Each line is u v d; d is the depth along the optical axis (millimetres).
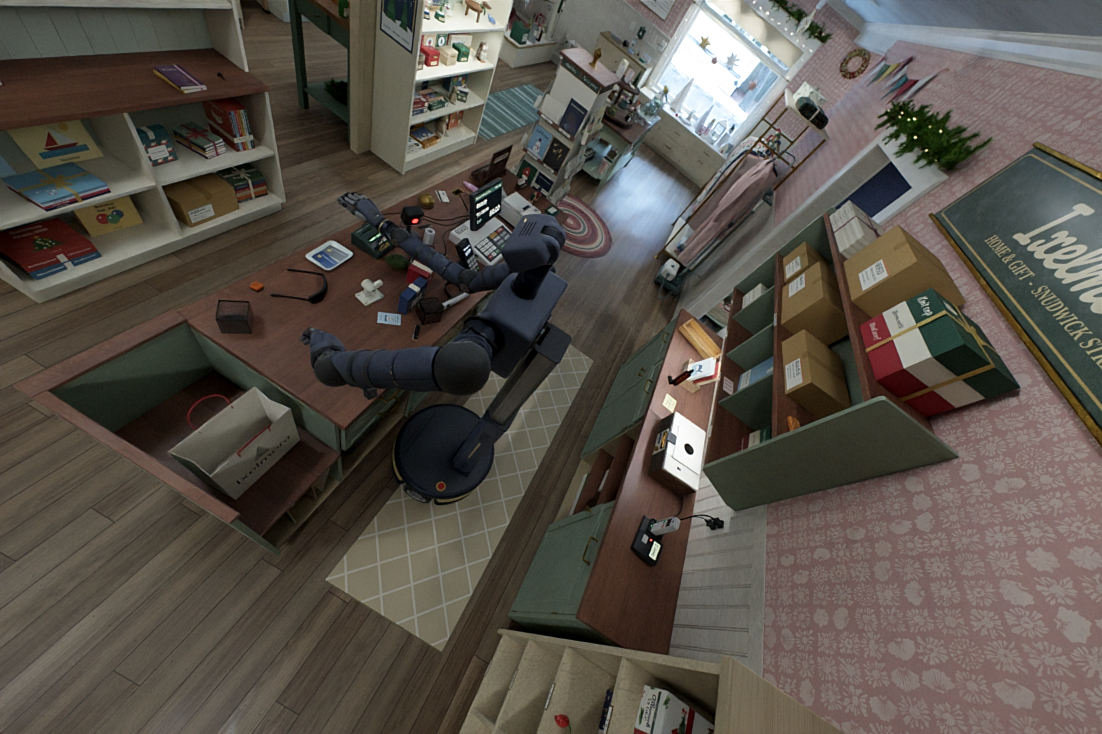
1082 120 1224
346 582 1705
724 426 1531
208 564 1543
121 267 1940
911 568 868
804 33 5154
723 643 1153
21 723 1180
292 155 2876
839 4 4905
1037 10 1448
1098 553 653
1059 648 626
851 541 1020
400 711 1569
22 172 1580
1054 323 909
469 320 959
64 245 1720
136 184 1769
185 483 955
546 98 2258
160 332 1103
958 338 884
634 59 5808
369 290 1427
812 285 1570
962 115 1819
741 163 3723
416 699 1610
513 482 2302
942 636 754
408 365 588
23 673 1226
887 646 817
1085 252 948
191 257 2148
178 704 1330
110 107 1495
